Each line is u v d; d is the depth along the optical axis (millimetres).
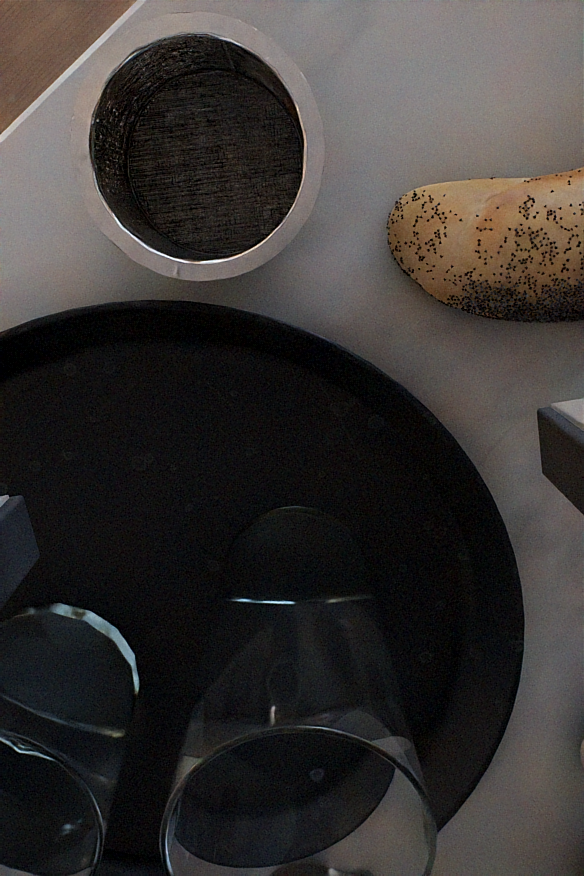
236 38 223
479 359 311
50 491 320
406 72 282
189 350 305
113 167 264
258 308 304
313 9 276
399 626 338
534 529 331
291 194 289
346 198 293
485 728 336
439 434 295
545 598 340
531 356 310
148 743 353
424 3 276
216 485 319
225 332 295
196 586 332
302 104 228
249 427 313
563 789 367
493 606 325
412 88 283
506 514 329
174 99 284
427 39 279
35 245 297
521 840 375
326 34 278
